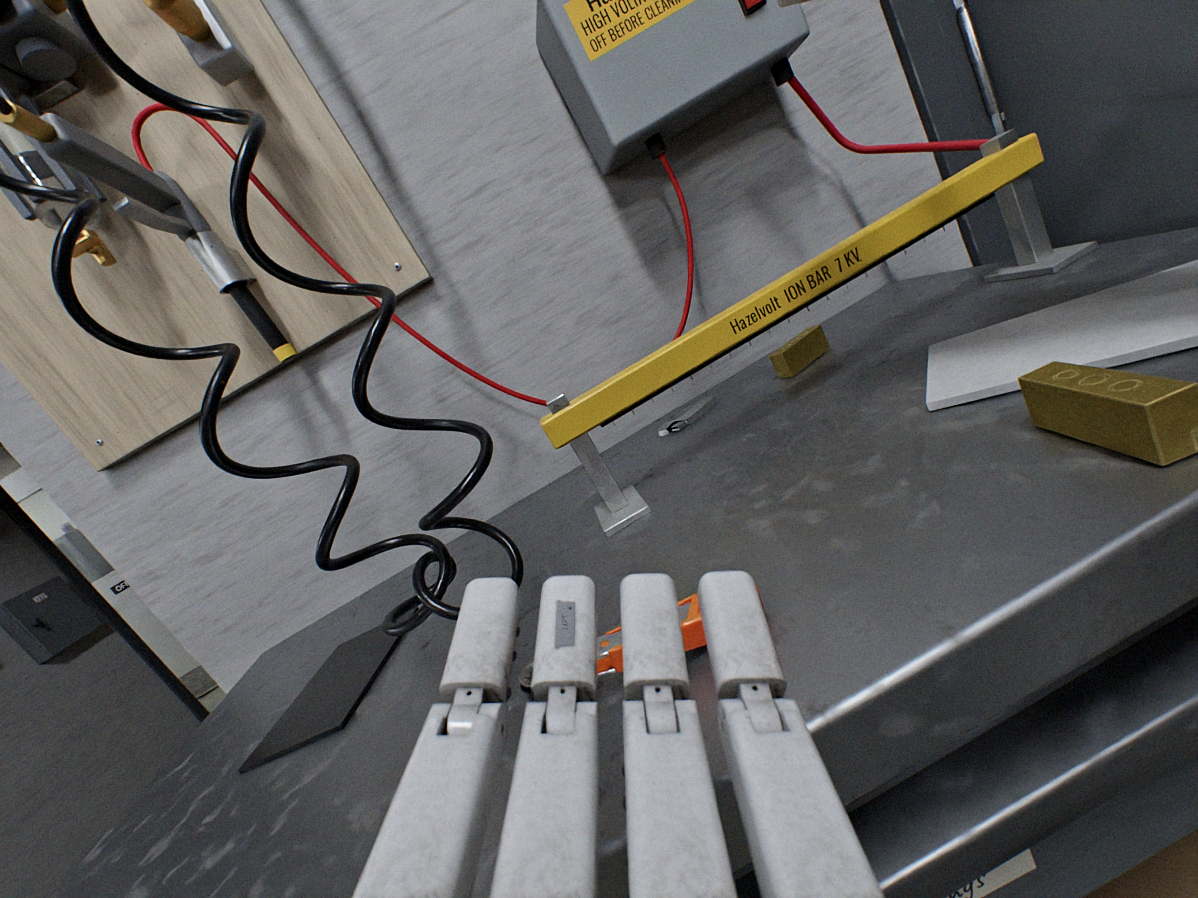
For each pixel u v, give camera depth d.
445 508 0.287
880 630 0.185
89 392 0.524
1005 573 0.179
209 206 0.504
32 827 2.130
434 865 0.073
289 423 0.568
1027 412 0.252
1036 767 0.205
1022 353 0.290
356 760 0.291
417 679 0.339
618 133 0.472
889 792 0.224
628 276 0.580
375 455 0.585
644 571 0.310
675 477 0.418
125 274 0.507
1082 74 0.491
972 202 0.384
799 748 0.088
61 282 0.279
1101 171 0.519
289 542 0.593
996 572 0.181
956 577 0.188
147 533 0.572
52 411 0.523
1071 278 0.361
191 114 0.300
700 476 0.393
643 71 0.464
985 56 0.559
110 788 2.448
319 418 0.570
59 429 0.541
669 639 0.111
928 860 0.197
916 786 0.221
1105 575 0.167
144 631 3.794
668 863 0.072
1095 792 0.199
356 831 0.237
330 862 0.227
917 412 0.308
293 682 0.460
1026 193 0.391
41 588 2.563
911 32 0.552
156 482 0.563
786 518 0.280
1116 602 0.170
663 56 0.464
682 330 0.541
